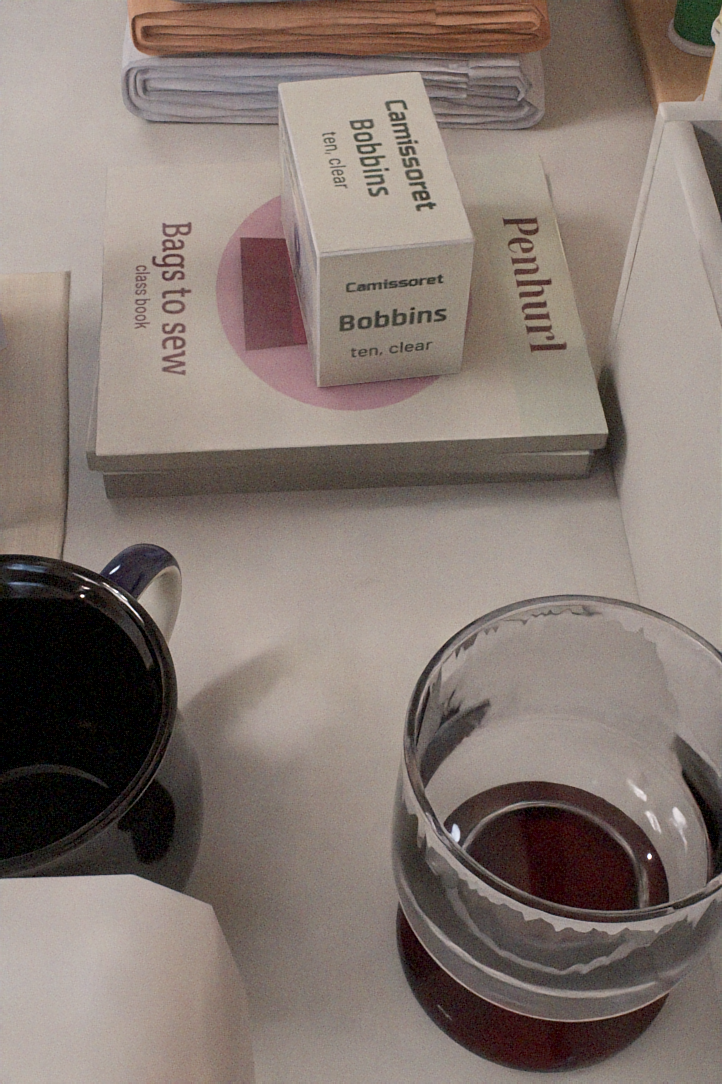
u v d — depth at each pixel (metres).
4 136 0.638
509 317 0.527
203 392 0.502
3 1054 0.113
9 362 0.554
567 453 0.501
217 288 0.533
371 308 0.478
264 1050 0.399
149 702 0.360
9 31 0.686
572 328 0.525
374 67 0.623
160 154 0.633
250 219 0.557
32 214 0.607
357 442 0.489
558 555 0.505
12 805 0.434
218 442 0.488
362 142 0.491
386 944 0.418
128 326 0.520
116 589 0.375
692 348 0.421
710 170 0.461
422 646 0.481
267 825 0.440
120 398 0.499
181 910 0.135
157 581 0.435
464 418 0.497
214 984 0.128
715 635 0.404
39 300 0.575
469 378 0.508
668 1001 0.410
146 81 0.632
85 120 0.646
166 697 0.356
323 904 0.425
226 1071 0.123
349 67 0.625
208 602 0.489
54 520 0.508
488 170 0.578
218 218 0.557
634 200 0.622
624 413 0.508
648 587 0.479
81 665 0.419
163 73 0.627
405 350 0.496
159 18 0.604
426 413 0.498
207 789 0.447
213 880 0.429
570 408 0.501
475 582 0.497
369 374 0.503
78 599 0.379
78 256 0.592
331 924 0.421
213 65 0.624
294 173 0.493
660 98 0.647
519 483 0.524
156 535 0.506
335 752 0.456
